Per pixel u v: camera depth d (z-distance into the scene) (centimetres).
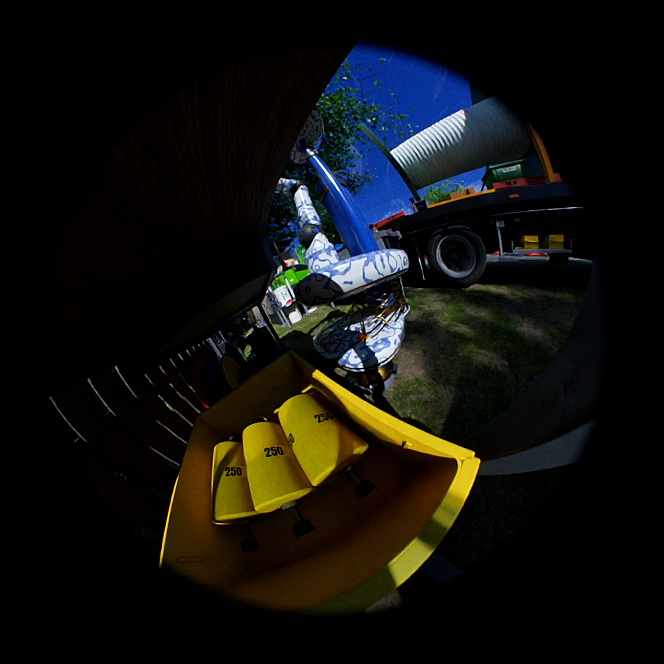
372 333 44.6
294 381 35.3
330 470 8.3
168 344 14.7
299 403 21.6
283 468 10.0
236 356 72.4
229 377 34.0
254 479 6.7
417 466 6.9
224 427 21.2
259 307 97.2
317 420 17.0
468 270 60.0
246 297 42.4
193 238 8.4
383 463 11.3
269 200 11.9
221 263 17.9
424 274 120.7
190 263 12.6
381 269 30.5
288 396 34.2
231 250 18.6
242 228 15.6
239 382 39.1
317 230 36.0
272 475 8.1
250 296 45.7
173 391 22.4
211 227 9.6
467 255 61.3
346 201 24.8
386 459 11.8
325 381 18.3
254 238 21.0
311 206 33.4
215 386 29.8
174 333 12.8
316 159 15.1
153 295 7.7
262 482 6.5
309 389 38.2
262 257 23.3
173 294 11.7
